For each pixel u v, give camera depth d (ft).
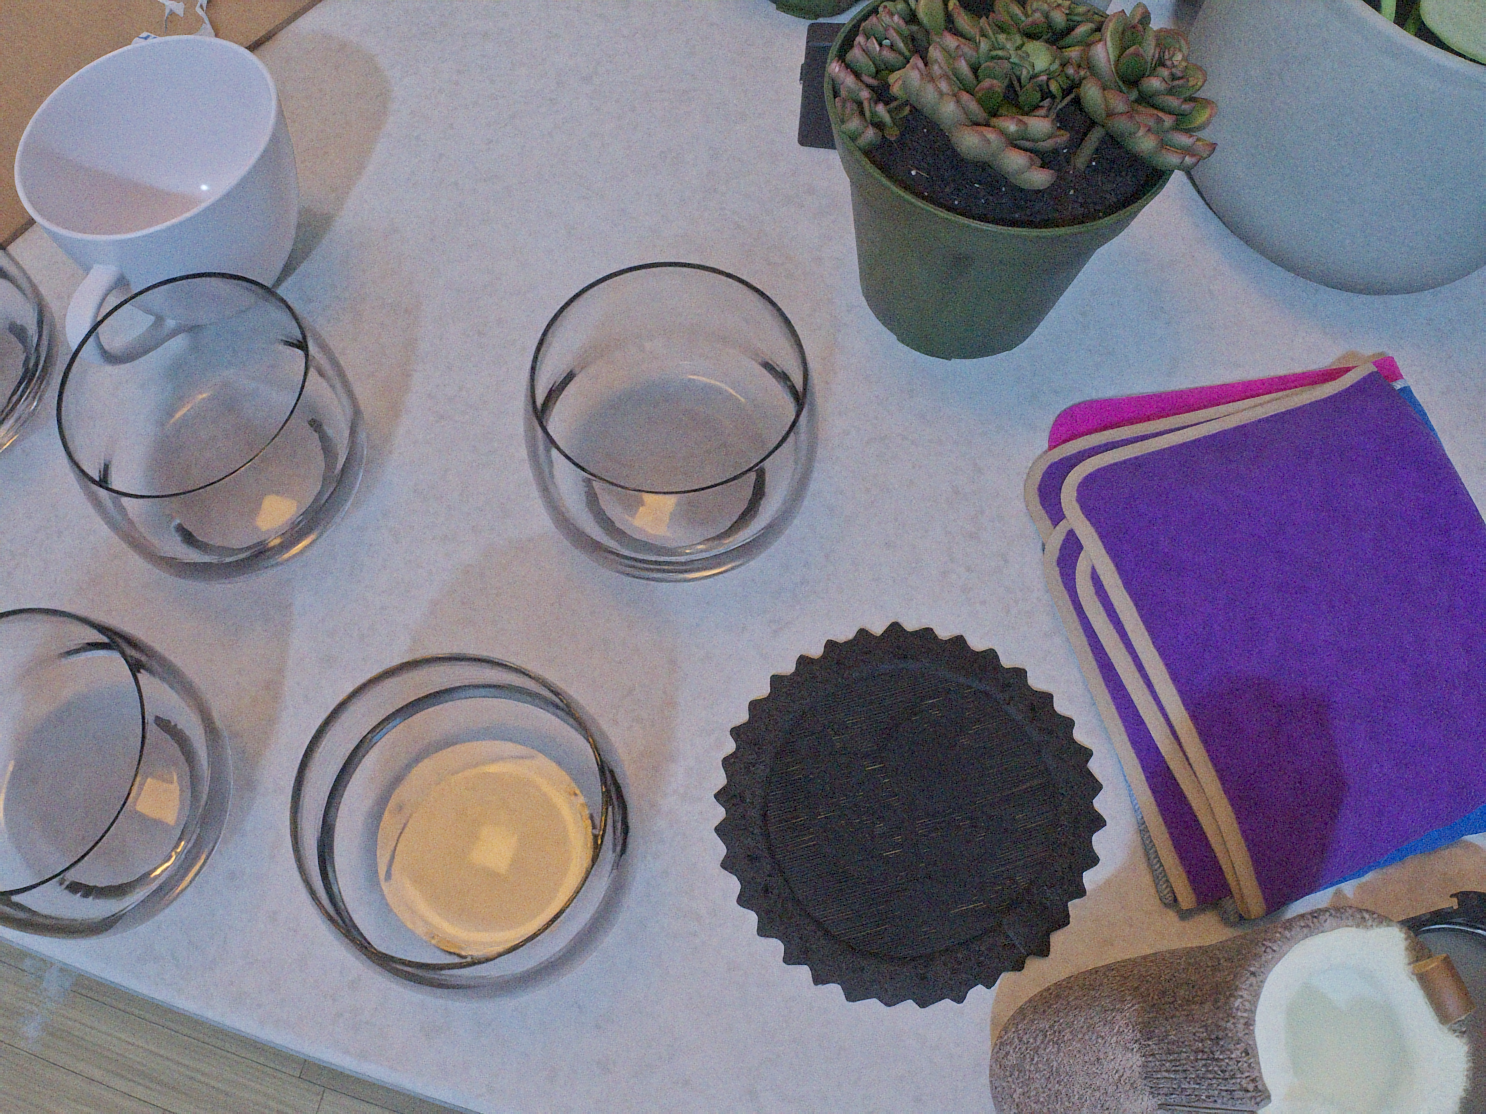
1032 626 1.273
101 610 1.256
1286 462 1.279
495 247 1.473
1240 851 1.105
